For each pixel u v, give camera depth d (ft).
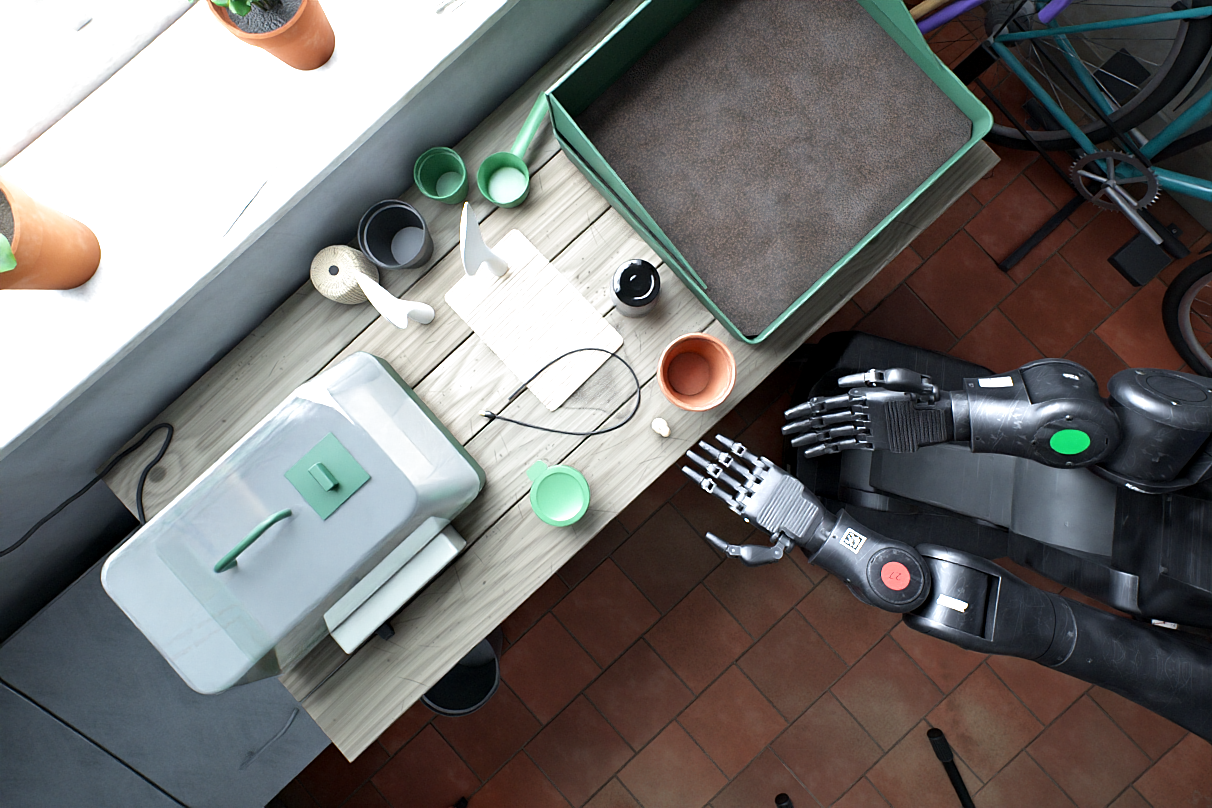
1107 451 1.813
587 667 5.491
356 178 2.544
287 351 2.776
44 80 2.106
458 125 2.810
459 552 2.737
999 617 2.099
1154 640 2.119
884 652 5.466
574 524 2.735
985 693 5.444
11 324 2.189
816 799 5.440
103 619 3.106
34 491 2.668
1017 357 5.540
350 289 2.562
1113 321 5.542
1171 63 3.825
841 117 2.636
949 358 4.331
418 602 2.731
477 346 2.767
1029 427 1.865
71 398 2.220
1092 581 2.319
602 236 2.777
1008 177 5.598
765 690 5.465
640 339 2.759
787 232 2.618
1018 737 5.429
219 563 2.023
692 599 5.501
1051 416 1.821
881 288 5.576
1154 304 5.543
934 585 2.179
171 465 2.765
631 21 2.288
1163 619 2.145
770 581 5.499
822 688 5.460
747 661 5.476
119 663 3.146
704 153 2.626
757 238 2.622
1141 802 5.402
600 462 2.743
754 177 2.645
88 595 3.080
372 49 2.208
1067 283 5.557
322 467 2.110
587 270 2.773
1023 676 5.446
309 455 2.135
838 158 2.637
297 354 2.775
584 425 2.749
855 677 5.461
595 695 5.482
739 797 5.438
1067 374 1.935
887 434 2.179
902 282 5.586
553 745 5.470
